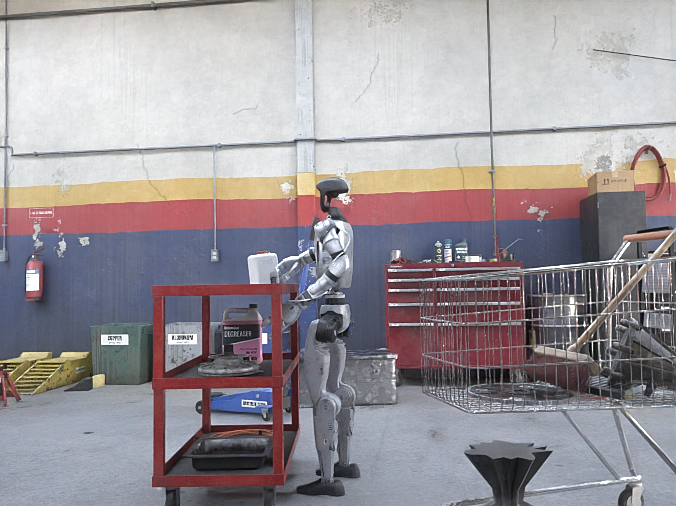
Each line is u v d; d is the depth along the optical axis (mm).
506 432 3453
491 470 1074
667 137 5337
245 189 5822
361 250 5645
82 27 6130
